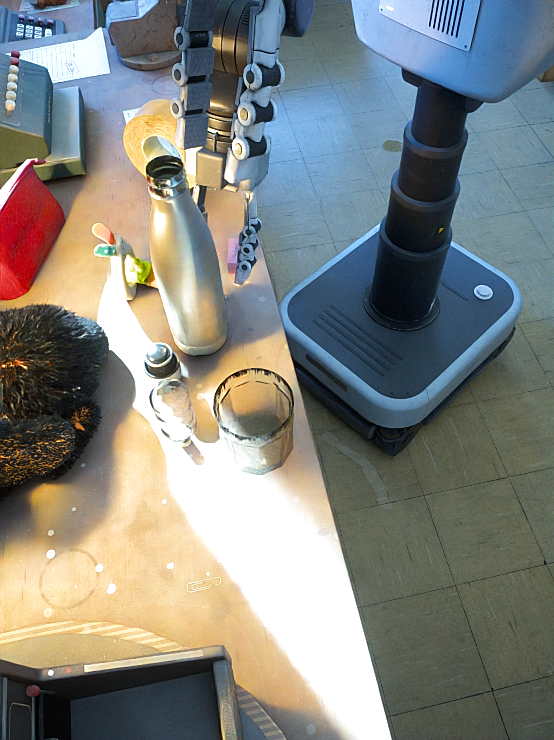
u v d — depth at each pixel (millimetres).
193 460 662
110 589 588
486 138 2320
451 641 1339
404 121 2394
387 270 1403
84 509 635
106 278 815
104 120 1017
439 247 1335
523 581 1405
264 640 558
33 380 613
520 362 1744
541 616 1360
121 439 679
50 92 967
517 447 1596
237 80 586
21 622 573
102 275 819
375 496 1535
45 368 621
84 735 474
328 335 1519
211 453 666
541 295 1879
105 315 780
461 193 2149
